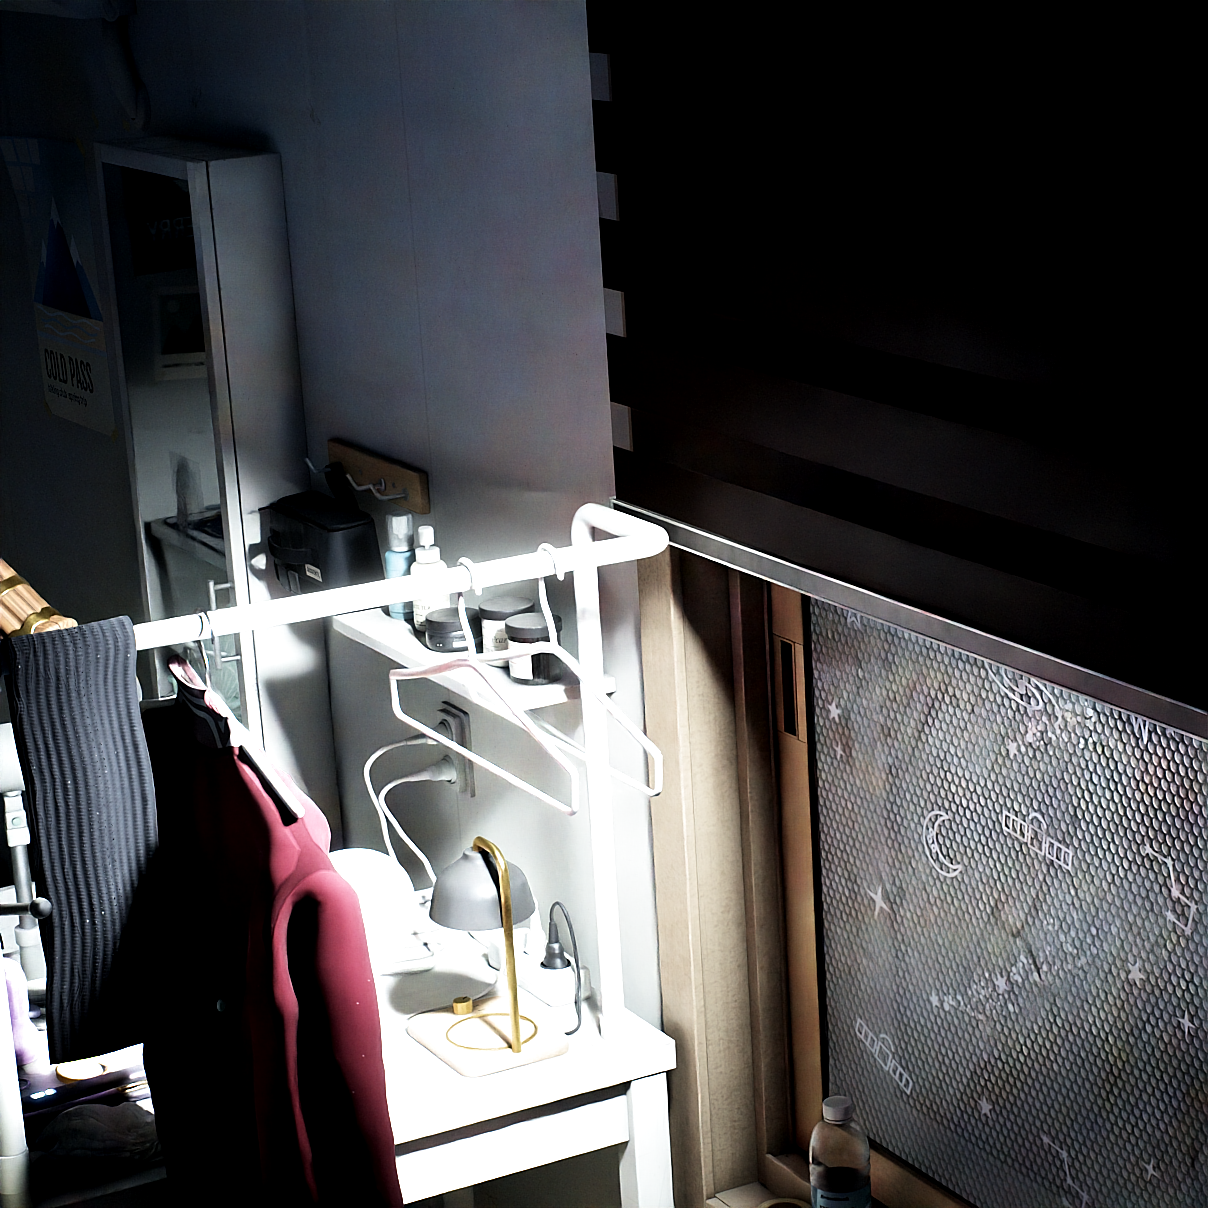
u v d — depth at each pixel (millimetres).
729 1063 3333
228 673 4126
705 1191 3352
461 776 3748
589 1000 3433
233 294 3931
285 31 3829
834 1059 3277
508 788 3656
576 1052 3290
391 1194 2688
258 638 4062
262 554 4036
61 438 5030
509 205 3348
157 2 4224
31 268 4993
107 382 4748
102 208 4222
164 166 3962
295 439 4021
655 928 3367
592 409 3262
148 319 4143
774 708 3228
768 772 3243
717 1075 3328
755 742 3226
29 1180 2792
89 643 2690
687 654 3182
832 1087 3301
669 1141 3340
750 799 3240
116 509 4835
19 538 5373
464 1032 3324
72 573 5122
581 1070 3257
